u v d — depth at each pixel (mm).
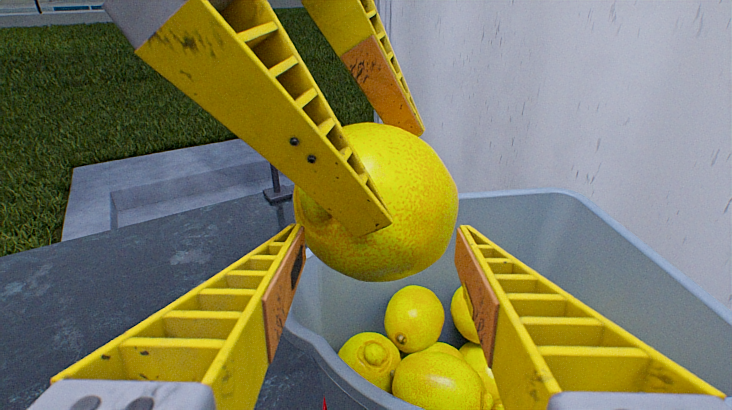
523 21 710
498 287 107
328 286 429
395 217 156
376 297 521
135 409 67
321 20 197
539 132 728
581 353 81
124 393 71
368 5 209
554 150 712
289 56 123
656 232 604
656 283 378
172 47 102
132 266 801
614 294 428
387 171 157
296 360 601
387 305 539
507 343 95
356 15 192
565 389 84
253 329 97
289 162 128
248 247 854
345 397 304
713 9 485
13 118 3348
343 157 128
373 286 510
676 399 69
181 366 86
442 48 900
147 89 4164
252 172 2584
